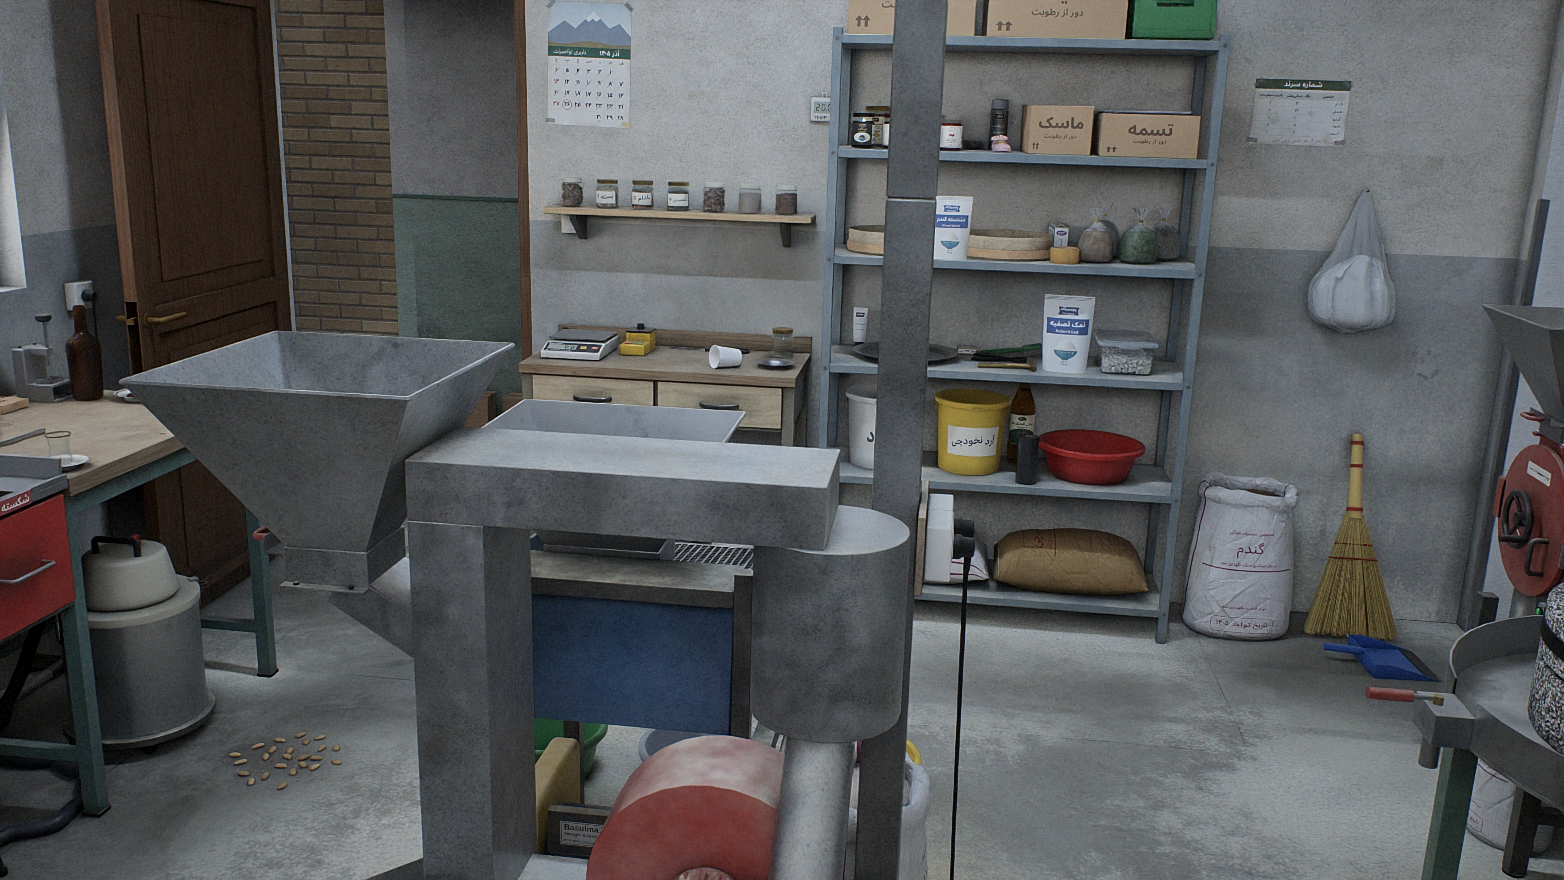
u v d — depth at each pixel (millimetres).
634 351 4498
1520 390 4245
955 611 4547
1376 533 4523
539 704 2216
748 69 4443
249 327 4614
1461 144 4183
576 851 2204
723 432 2351
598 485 1565
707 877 1669
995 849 3080
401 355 1834
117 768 3341
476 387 1751
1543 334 2790
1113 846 3107
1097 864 3030
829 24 4370
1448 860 2632
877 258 4139
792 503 1535
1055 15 3914
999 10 3930
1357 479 4404
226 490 4511
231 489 1623
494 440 1695
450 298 6479
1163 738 3656
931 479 4307
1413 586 4549
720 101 4483
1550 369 2845
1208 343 4447
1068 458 4275
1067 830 3171
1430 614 4564
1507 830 3108
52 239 3857
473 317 6486
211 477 4408
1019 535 4520
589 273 4697
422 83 6236
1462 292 4291
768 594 1587
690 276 4647
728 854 1685
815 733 1593
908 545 1610
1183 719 3775
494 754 1694
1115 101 4300
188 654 3441
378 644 4143
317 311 6597
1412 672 4076
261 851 2991
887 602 1578
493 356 1734
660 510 1561
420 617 1642
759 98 4462
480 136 6258
